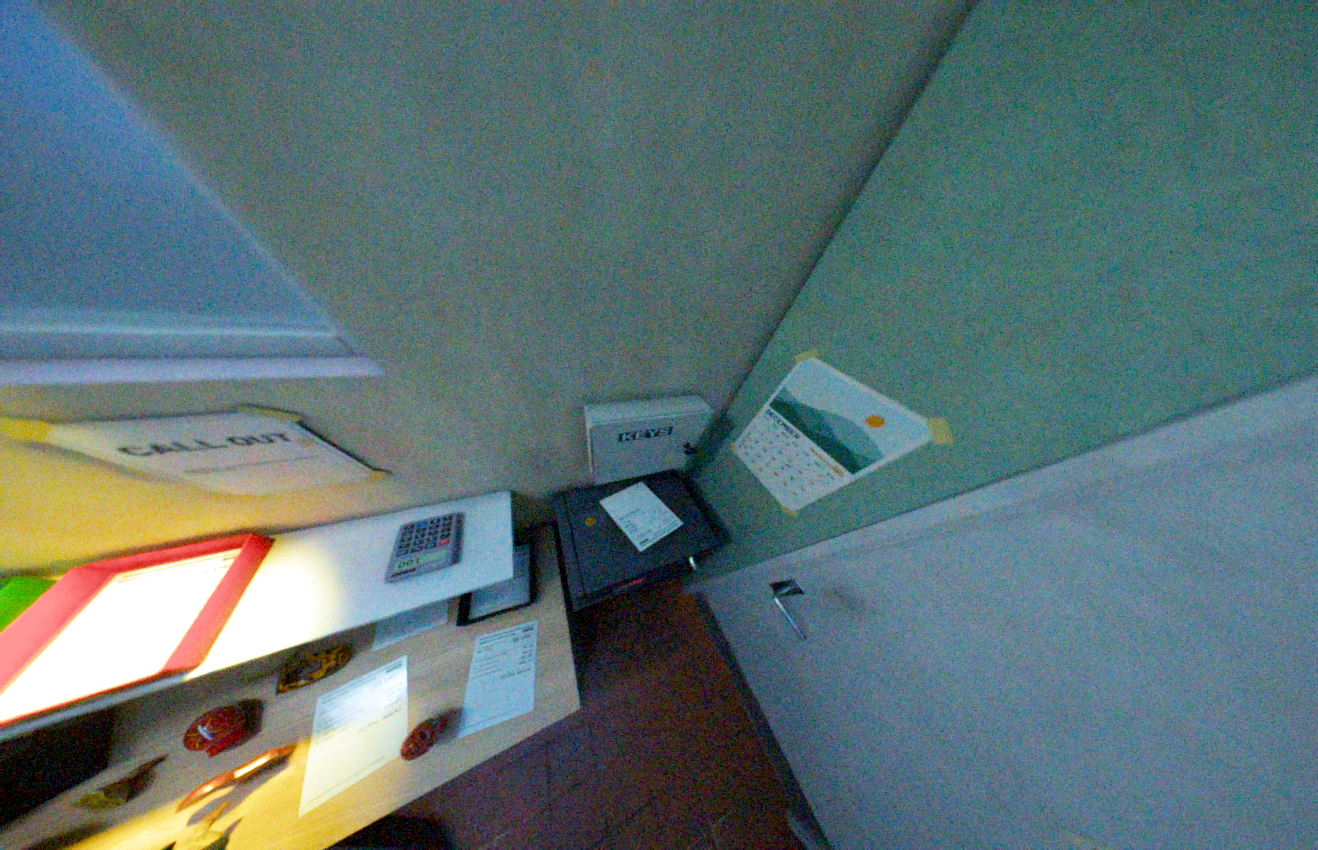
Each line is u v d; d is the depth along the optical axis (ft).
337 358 1.125
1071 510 0.907
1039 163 0.757
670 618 4.403
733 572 2.911
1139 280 0.668
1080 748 1.004
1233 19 0.533
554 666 2.221
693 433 2.030
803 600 2.187
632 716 3.466
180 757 1.616
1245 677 0.713
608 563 2.098
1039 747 1.105
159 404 0.919
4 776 1.440
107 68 0.555
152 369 0.898
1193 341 0.628
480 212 0.803
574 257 0.986
